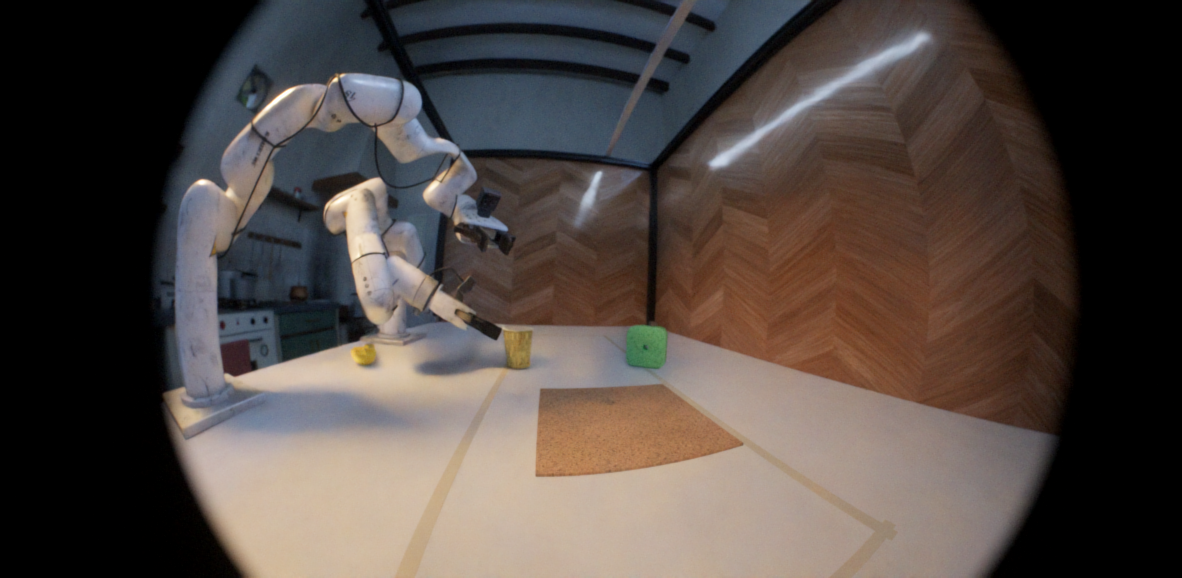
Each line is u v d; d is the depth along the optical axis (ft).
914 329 0.932
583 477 0.731
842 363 1.484
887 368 1.102
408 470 0.568
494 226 1.593
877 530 0.267
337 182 4.067
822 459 0.682
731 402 1.370
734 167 2.778
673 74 8.196
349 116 0.634
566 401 1.354
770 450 0.827
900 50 0.486
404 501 0.432
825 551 0.294
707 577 0.328
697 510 0.564
